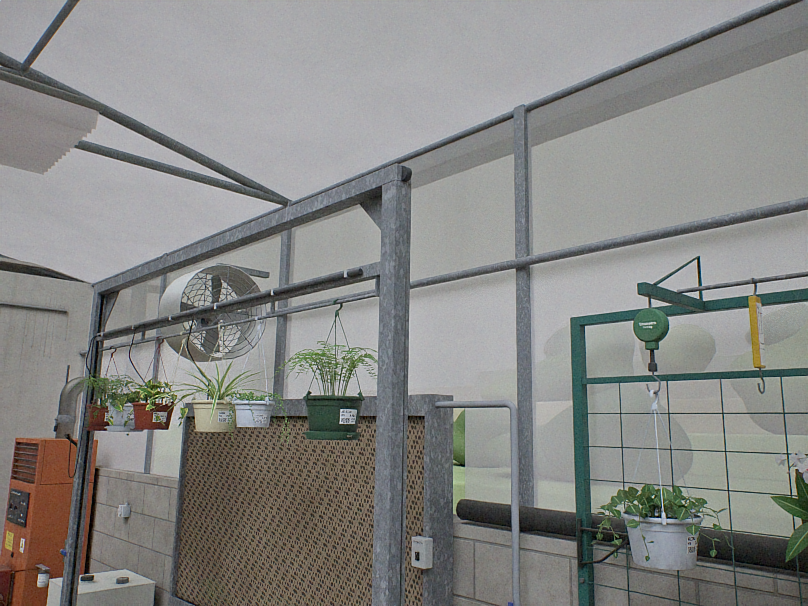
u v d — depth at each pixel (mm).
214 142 3345
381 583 1683
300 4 2321
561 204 2455
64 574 3330
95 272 5845
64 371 5935
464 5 2200
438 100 2715
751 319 1614
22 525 4884
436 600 2389
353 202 2055
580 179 2410
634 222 2229
